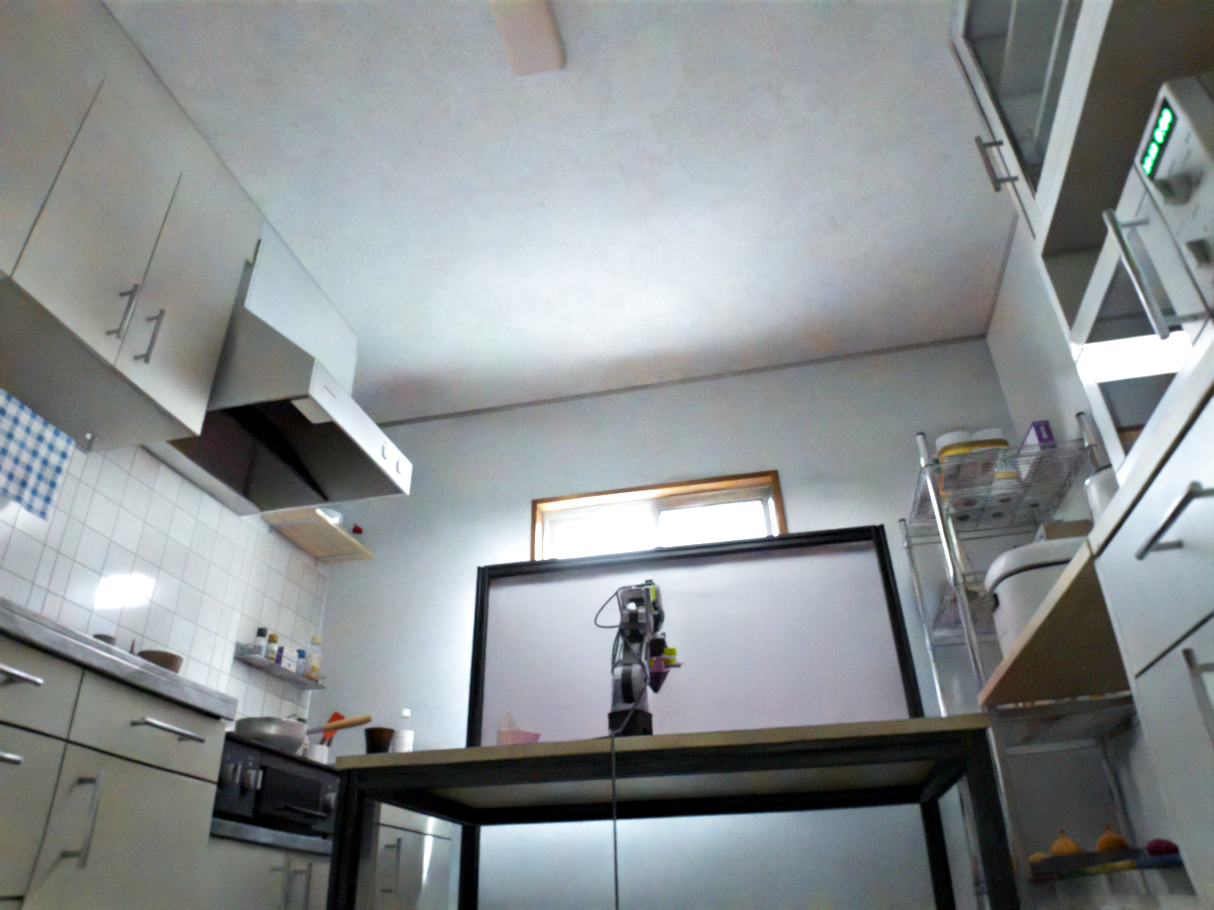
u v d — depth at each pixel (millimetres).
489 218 2623
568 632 2805
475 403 3543
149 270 2006
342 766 1875
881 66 2177
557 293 2935
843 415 3165
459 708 2944
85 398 1962
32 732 1294
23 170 1638
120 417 2039
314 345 2770
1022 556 1747
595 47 2121
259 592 2867
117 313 1880
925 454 2312
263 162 2414
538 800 2401
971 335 3199
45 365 1842
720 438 3239
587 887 2565
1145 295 876
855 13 2043
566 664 2752
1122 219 990
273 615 2929
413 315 3029
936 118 2323
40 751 1237
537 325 3089
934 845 2211
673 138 2371
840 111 2302
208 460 2680
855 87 2234
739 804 2385
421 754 1848
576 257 2780
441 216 2612
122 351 1883
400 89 2215
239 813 1788
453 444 3527
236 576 2755
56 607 2013
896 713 2453
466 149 2391
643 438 3321
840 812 2506
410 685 3030
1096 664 1646
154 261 2028
